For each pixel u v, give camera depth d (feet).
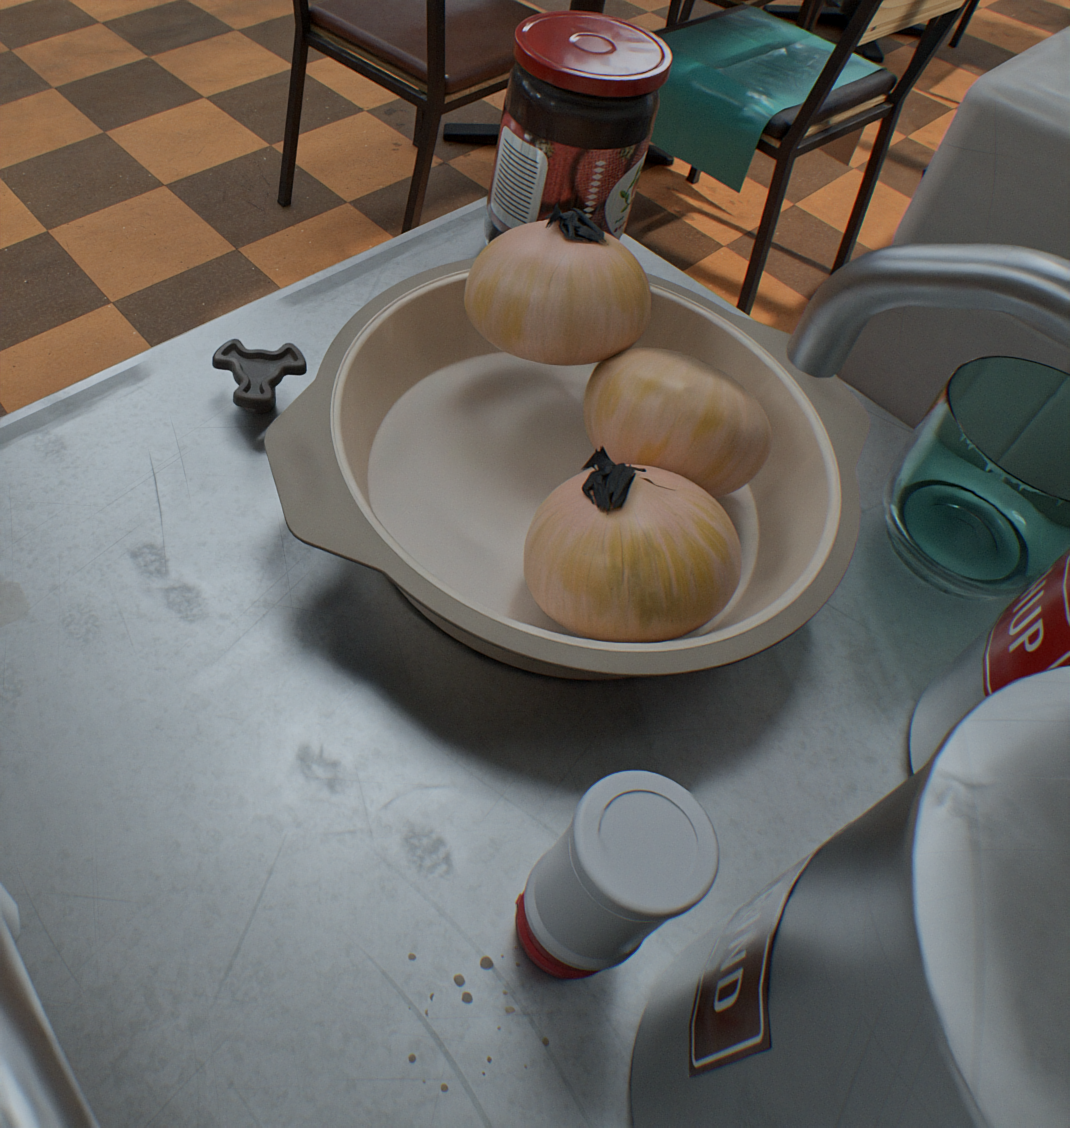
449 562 1.379
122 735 1.236
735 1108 0.692
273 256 6.713
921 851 0.529
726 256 6.678
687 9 8.852
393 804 1.162
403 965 1.024
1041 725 0.575
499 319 1.393
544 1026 0.971
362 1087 0.936
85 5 9.883
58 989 1.010
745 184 7.353
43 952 1.039
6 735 1.235
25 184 7.430
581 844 0.823
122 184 7.395
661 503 1.161
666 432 1.270
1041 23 9.820
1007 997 0.467
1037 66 1.494
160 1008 0.996
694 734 1.211
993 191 1.531
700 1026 0.782
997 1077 0.446
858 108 5.512
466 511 1.444
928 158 7.684
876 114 5.573
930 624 1.310
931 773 0.564
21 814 1.158
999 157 1.500
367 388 1.522
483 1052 0.956
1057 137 1.414
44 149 7.797
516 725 1.233
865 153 7.725
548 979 1.006
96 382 1.707
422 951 1.034
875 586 1.362
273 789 1.181
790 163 5.220
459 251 1.962
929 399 1.792
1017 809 0.535
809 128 5.319
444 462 1.514
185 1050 0.965
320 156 7.637
